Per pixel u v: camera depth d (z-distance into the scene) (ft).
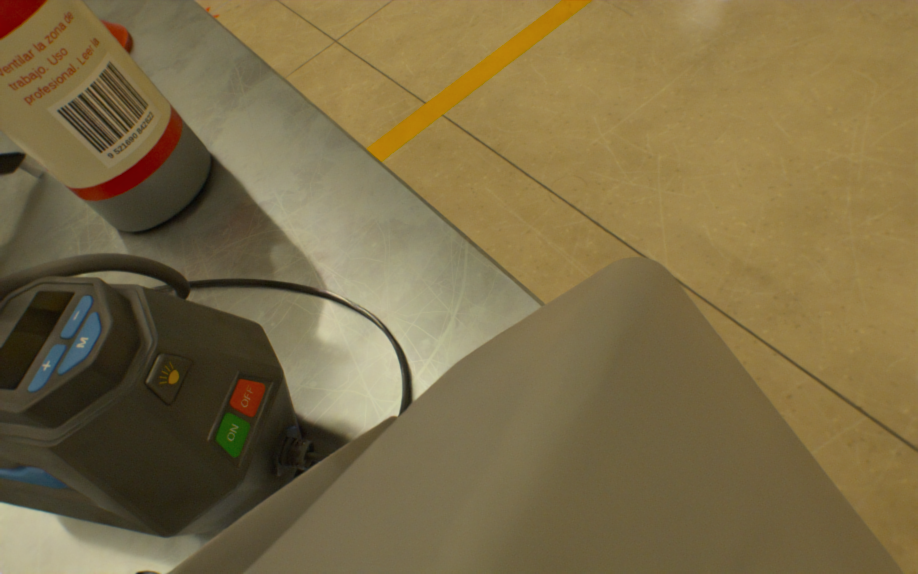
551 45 5.898
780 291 3.928
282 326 1.145
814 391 3.546
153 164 1.313
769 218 4.231
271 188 1.370
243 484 0.775
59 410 0.666
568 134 5.203
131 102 1.245
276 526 0.281
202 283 1.250
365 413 0.995
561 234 4.667
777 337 3.776
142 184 1.320
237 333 0.834
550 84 5.604
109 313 0.686
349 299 1.133
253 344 0.841
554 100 5.475
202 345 0.756
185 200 1.399
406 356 1.031
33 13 1.065
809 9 5.182
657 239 4.400
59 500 0.777
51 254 1.480
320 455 0.873
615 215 4.617
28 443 0.679
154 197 1.351
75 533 1.031
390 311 1.091
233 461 0.762
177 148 1.356
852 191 4.158
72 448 0.674
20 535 1.062
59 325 0.704
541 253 4.626
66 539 1.030
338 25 7.220
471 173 5.284
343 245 1.211
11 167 1.609
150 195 1.344
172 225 1.403
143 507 0.728
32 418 0.658
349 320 1.107
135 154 1.279
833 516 0.182
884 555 0.213
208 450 0.737
